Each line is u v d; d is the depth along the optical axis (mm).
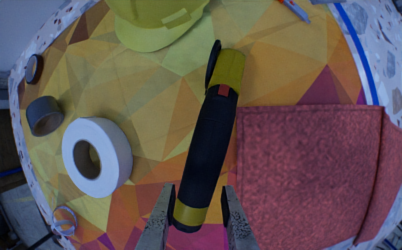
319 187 262
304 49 255
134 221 317
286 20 255
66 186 340
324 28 245
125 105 301
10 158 886
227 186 134
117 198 318
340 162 254
